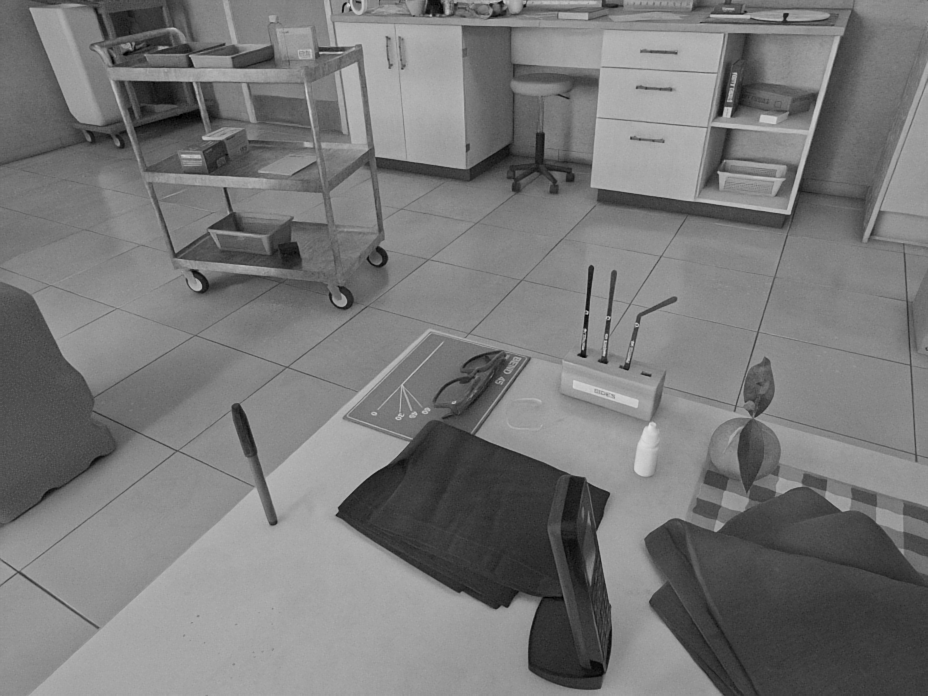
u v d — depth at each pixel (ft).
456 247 9.267
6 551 4.880
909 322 7.115
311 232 8.695
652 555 1.671
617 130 9.616
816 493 1.791
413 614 1.574
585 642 1.338
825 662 1.379
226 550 1.761
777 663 1.393
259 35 14.617
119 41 7.016
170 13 15.623
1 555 4.849
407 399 2.286
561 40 11.124
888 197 8.446
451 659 1.472
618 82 9.242
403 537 1.744
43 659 4.124
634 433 2.102
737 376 6.394
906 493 1.840
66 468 5.411
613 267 8.534
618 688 1.402
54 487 5.367
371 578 1.666
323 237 8.533
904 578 1.529
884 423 5.722
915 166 8.117
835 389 6.159
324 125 15.050
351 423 2.200
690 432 2.095
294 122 15.471
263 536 1.798
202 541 1.791
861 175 10.086
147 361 7.036
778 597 1.519
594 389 2.188
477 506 1.823
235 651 1.509
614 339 7.051
